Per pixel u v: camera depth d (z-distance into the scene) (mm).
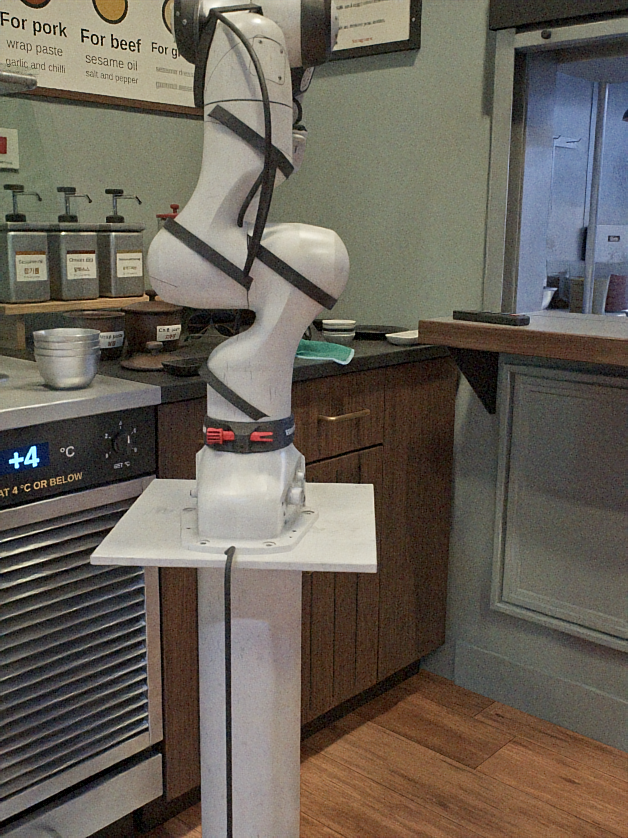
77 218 2002
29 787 1452
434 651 2384
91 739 1527
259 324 1146
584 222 4119
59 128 2123
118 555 1087
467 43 2060
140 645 1588
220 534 1112
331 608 1956
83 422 1418
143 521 1212
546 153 2073
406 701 2253
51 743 1469
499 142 1979
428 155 2172
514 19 1896
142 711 1609
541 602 2138
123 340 1798
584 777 1949
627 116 2084
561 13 1827
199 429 1599
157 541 1136
